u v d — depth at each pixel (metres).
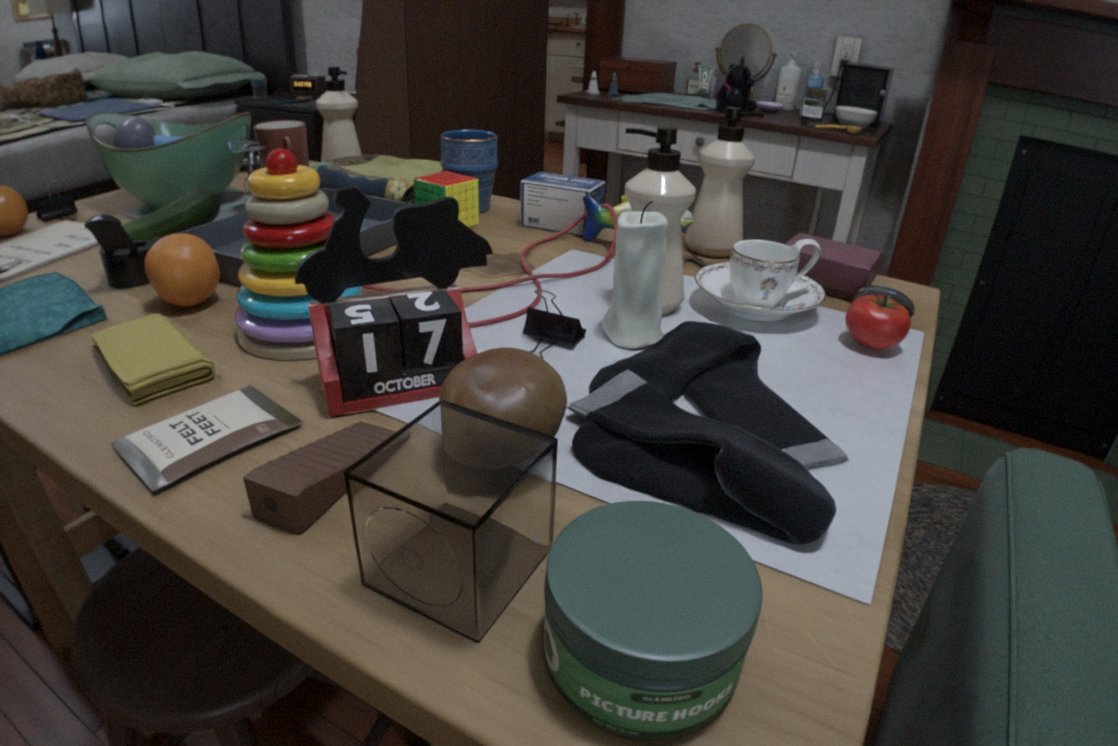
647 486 0.429
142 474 0.416
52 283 0.669
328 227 0.554
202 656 0.641
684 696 0.270
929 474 1.711
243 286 0.578
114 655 0.629
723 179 0.795
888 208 2.090
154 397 0.505
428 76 2.004
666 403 0.510
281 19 2.864
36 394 0.501
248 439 0.452
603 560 0.301
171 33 3.281
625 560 0.302
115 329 0.558
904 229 1.769
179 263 0.607
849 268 0.716
